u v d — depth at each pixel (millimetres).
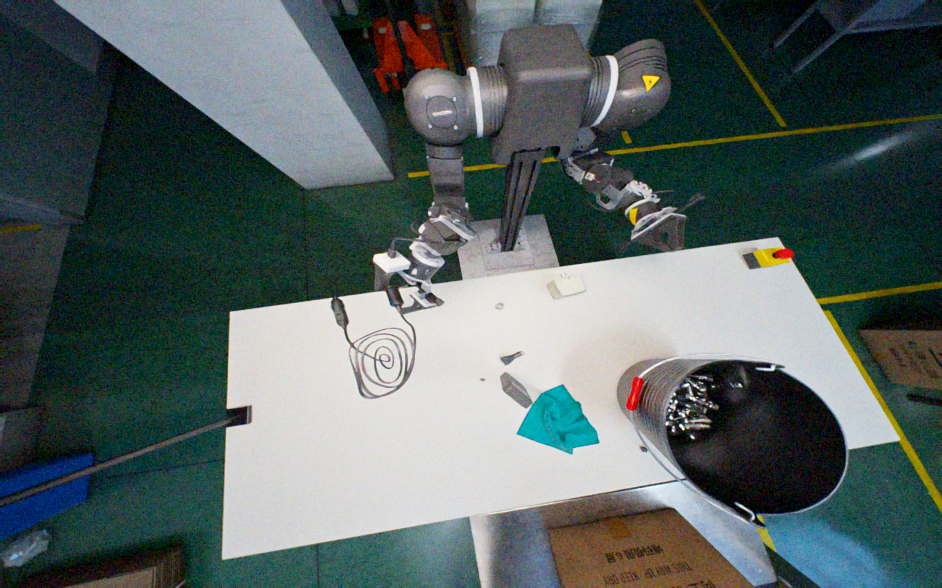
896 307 1462
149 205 1624
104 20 743
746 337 672
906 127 1822
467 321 680
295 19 820
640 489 662
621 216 1616
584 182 540
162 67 878
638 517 634
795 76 1954
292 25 813
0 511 987
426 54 1606
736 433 537
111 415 1293
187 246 1548
